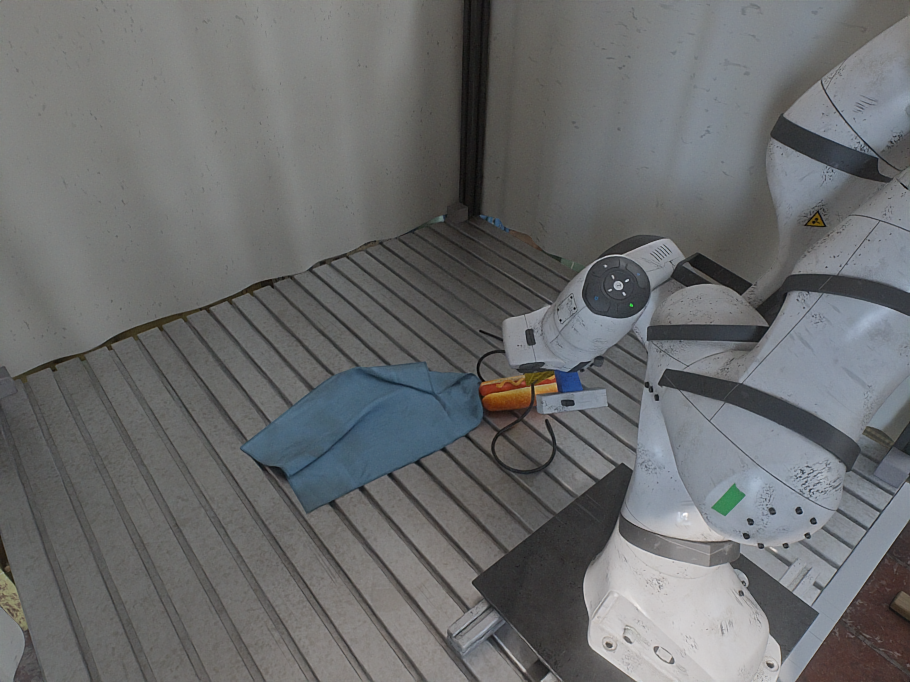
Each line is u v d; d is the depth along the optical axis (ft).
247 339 3.732
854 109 1.646
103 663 2.251
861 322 1.308
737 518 1.373
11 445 3.090
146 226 3.503
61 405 3.261
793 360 1.369
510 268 4.438
